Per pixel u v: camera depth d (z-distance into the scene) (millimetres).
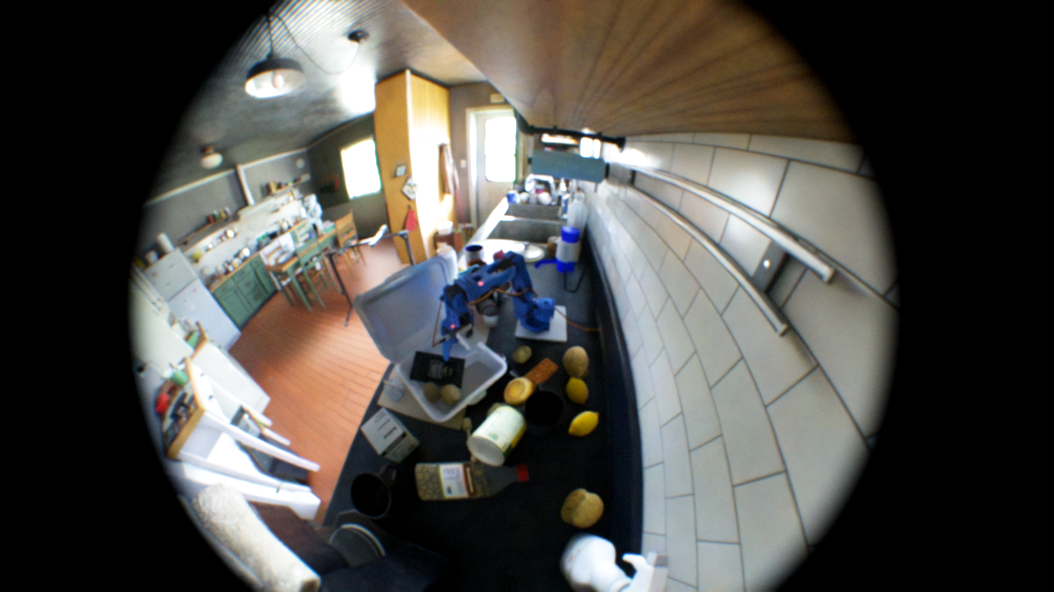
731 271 144
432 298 546
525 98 214
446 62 1113
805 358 58
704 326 212
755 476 67
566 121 388
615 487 296
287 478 583
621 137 473
